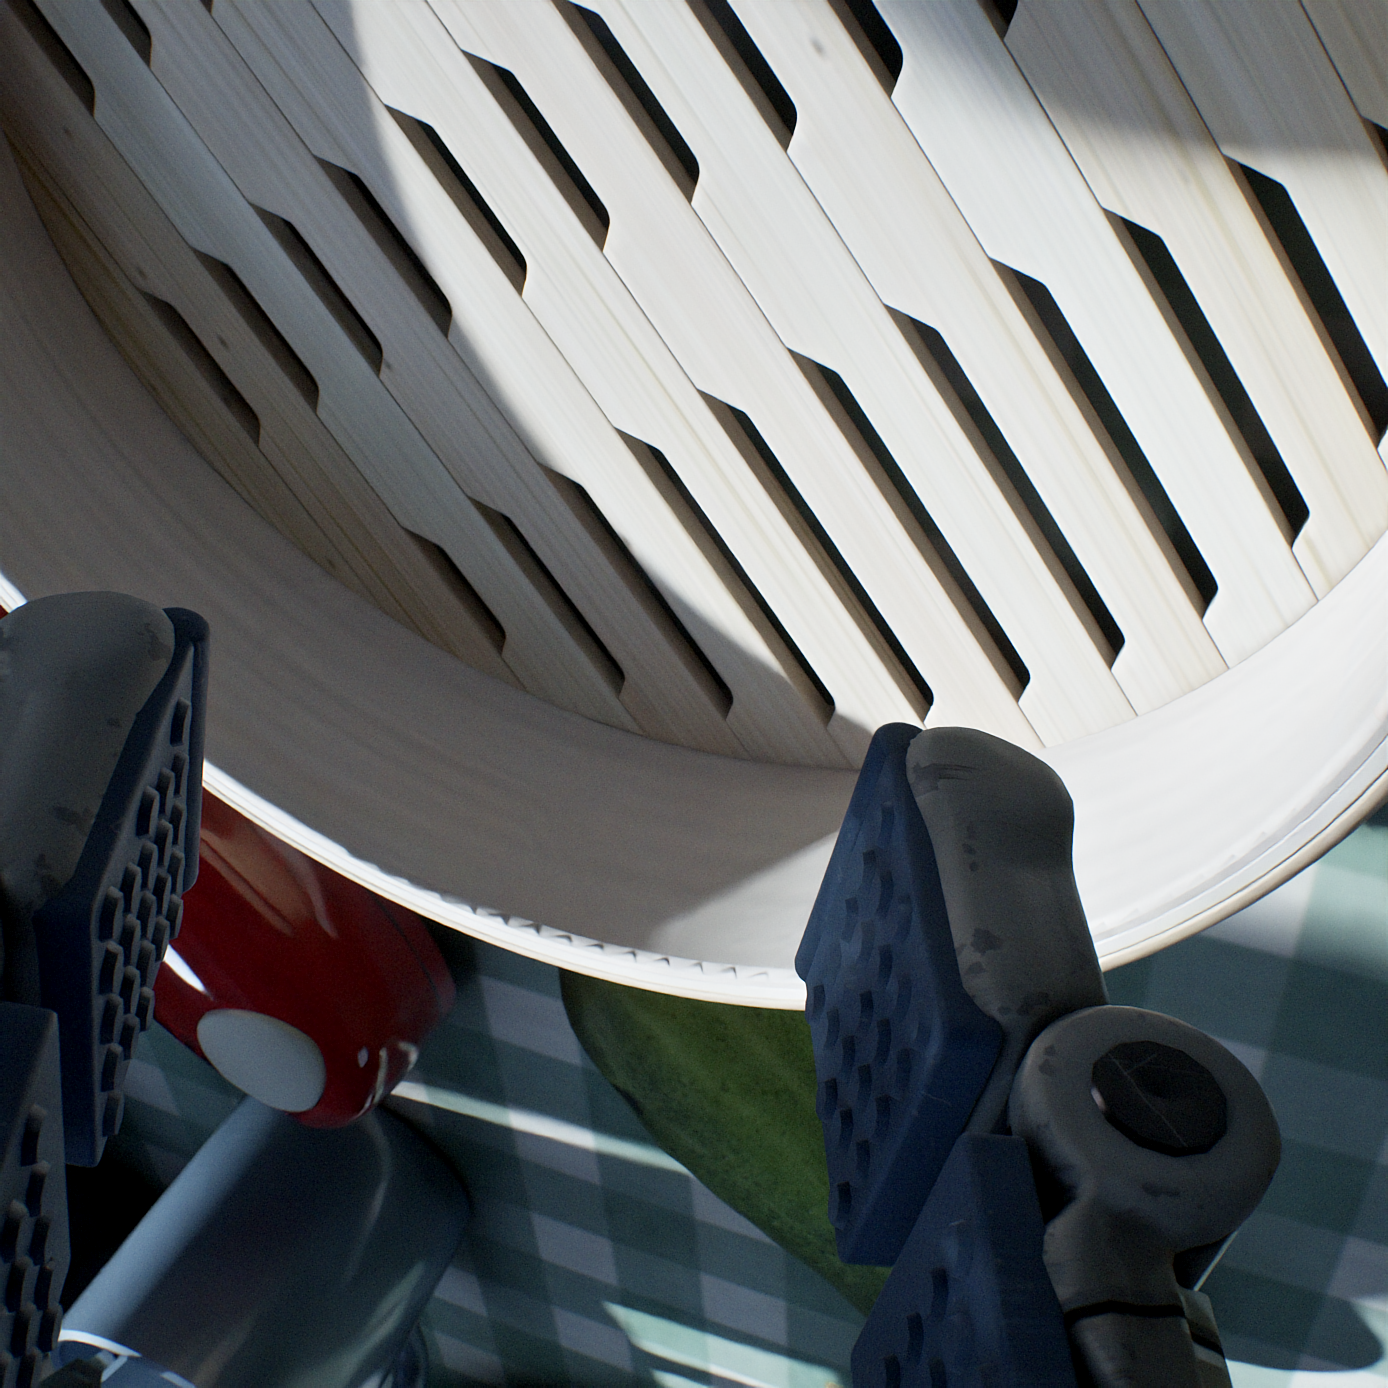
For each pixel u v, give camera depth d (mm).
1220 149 207
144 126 274
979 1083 99
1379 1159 332
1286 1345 382
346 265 275
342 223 270
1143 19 201
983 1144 90
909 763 114
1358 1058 317
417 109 251
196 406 310
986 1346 83
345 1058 382
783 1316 463
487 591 308
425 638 323
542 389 275
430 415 288
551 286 262
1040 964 101
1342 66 195
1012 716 277
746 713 301
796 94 226
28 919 90
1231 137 206
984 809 110
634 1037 326
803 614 282
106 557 298
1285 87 199
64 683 102
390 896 293
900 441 254
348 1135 467
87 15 264
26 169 290
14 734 99
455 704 316
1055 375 237
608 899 286
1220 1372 89
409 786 302
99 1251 556
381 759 304
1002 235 227
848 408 276
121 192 285
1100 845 246
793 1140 336
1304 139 202
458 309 272
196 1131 543
